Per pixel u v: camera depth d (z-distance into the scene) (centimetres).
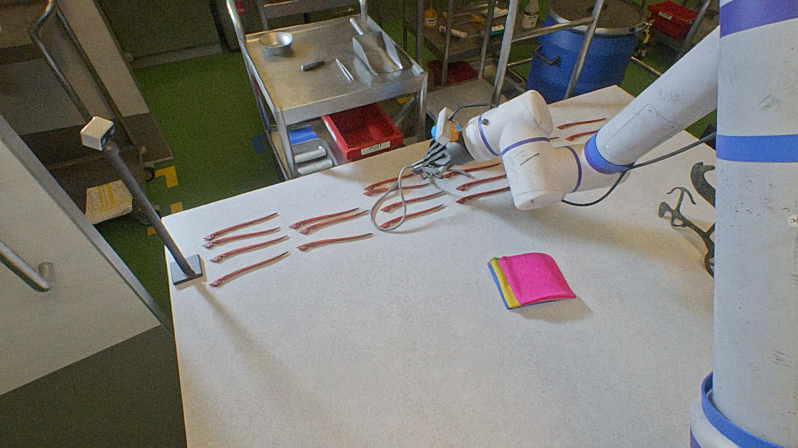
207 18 281.8
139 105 200.4
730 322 39.8
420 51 175.3
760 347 37.5
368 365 79.6
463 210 106.7
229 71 288.7
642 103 66.6
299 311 87.1
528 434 71.8
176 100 264.4
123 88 192.7
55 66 133.9
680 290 91.3
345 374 78.4
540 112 84.2
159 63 293.7
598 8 130.4
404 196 109.9
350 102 113.2
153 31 273.3
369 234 100.6
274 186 112.0
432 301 89.0
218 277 92.6
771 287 35.9
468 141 92.2
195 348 81.6
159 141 216.1
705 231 102.7
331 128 140.1
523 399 75.7
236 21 128.9
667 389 77.1
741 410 40.2
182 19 275.9
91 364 87.6
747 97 34.7
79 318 78.7
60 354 81.9
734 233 37.8
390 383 77.4
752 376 38.6
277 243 99.1
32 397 85.1
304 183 112.9
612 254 97.7
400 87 117.1
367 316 86.5
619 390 76.9
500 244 99.4
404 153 121.7
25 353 77.5
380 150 140.4
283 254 96.4
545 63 176.1
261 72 121.8
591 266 95.4
